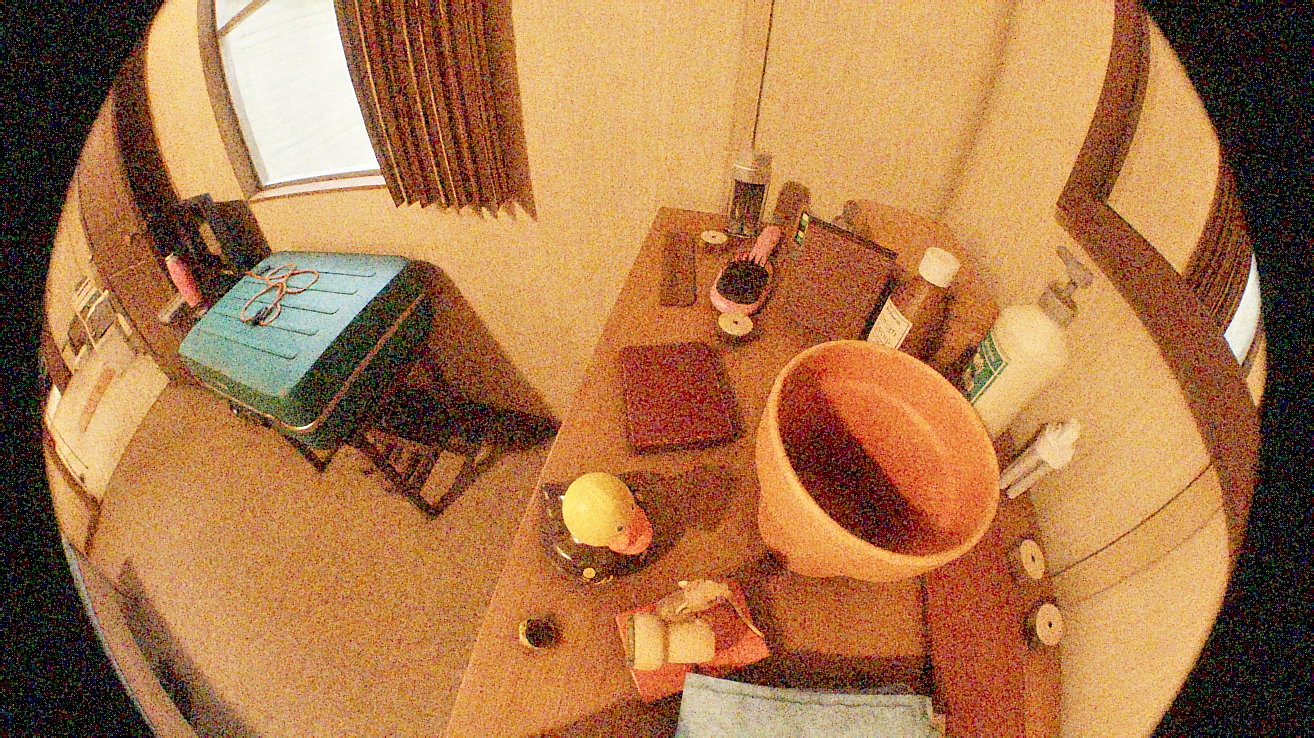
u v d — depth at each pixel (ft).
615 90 1.754
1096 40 0.493
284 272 2.544
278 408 1.758
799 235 1.777
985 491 0.550
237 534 3.048
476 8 1.410
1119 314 0.680
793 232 1.814
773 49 1.457
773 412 0.630
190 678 1.682
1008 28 0.977
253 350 1.920
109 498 2.570
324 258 2.650
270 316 2.153
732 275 1.504
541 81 1.763
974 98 1.309
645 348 1.258
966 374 1.008
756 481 1.008
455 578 3.201
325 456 3.911
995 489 0.529
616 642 0.738
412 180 2.171
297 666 2.327
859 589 0.808
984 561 0.796
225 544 2.925
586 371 1.249
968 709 0.554
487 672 0.671
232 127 2.130
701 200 2.136
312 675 2.317
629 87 1.732
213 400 4.286
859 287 1.196
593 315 2.980
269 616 2.566
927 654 0.684
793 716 0.536
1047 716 0.488
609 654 0.720
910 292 1.078
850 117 1.599
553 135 1.993
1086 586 0.617
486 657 0.692
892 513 0.799
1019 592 0.746
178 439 3.704
